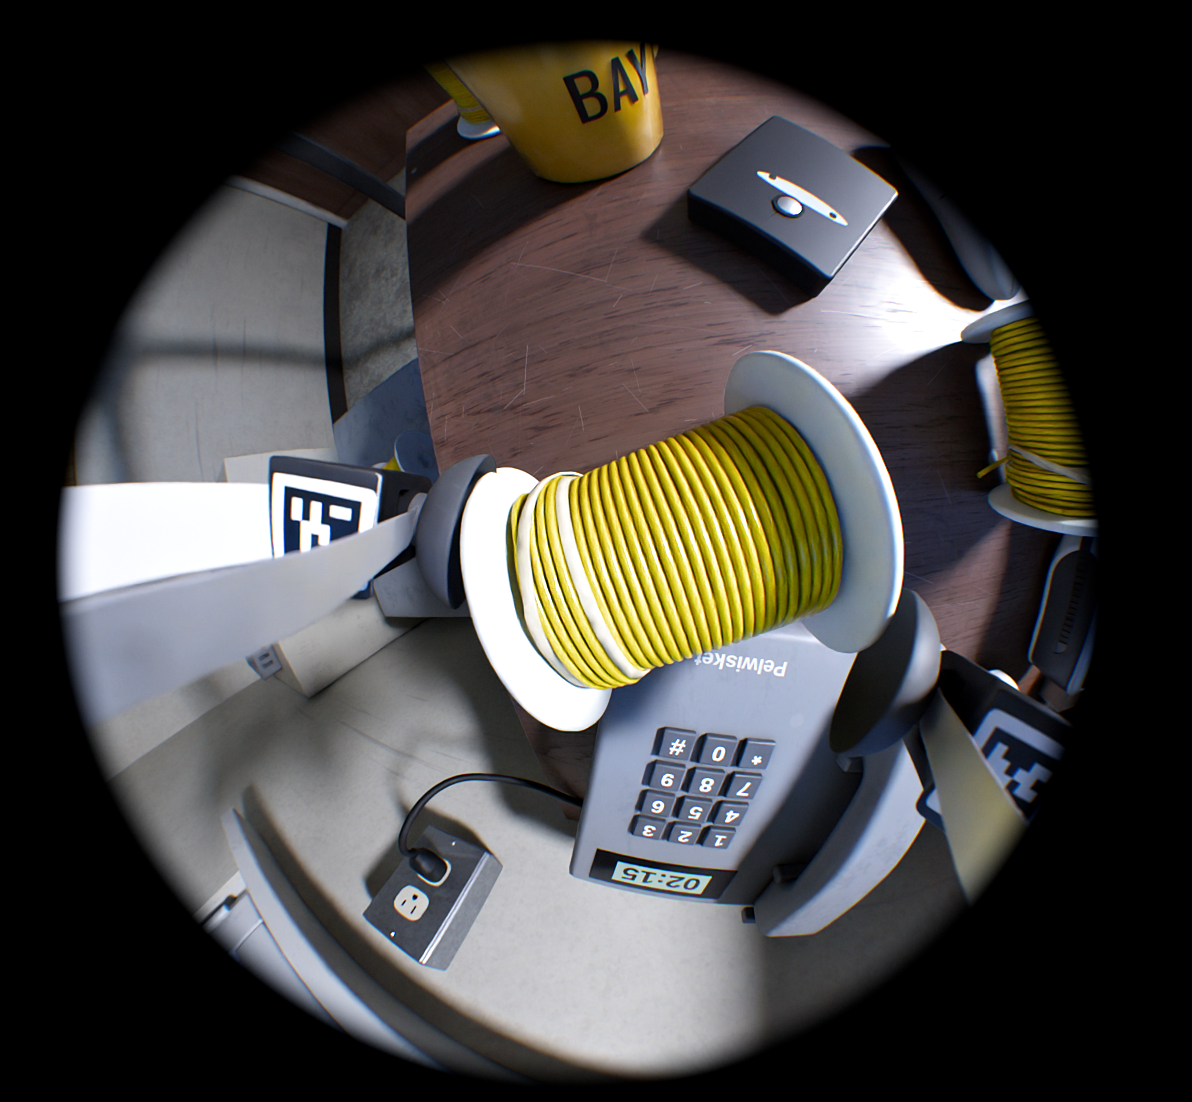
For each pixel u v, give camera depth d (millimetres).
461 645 724
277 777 288
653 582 59
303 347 802
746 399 68
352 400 1053
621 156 60
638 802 125
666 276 92
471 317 122
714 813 113
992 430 53
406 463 288
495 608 60
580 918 147
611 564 60
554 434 131
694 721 118
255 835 156
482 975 95
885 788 63
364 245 763
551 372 122
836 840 72
